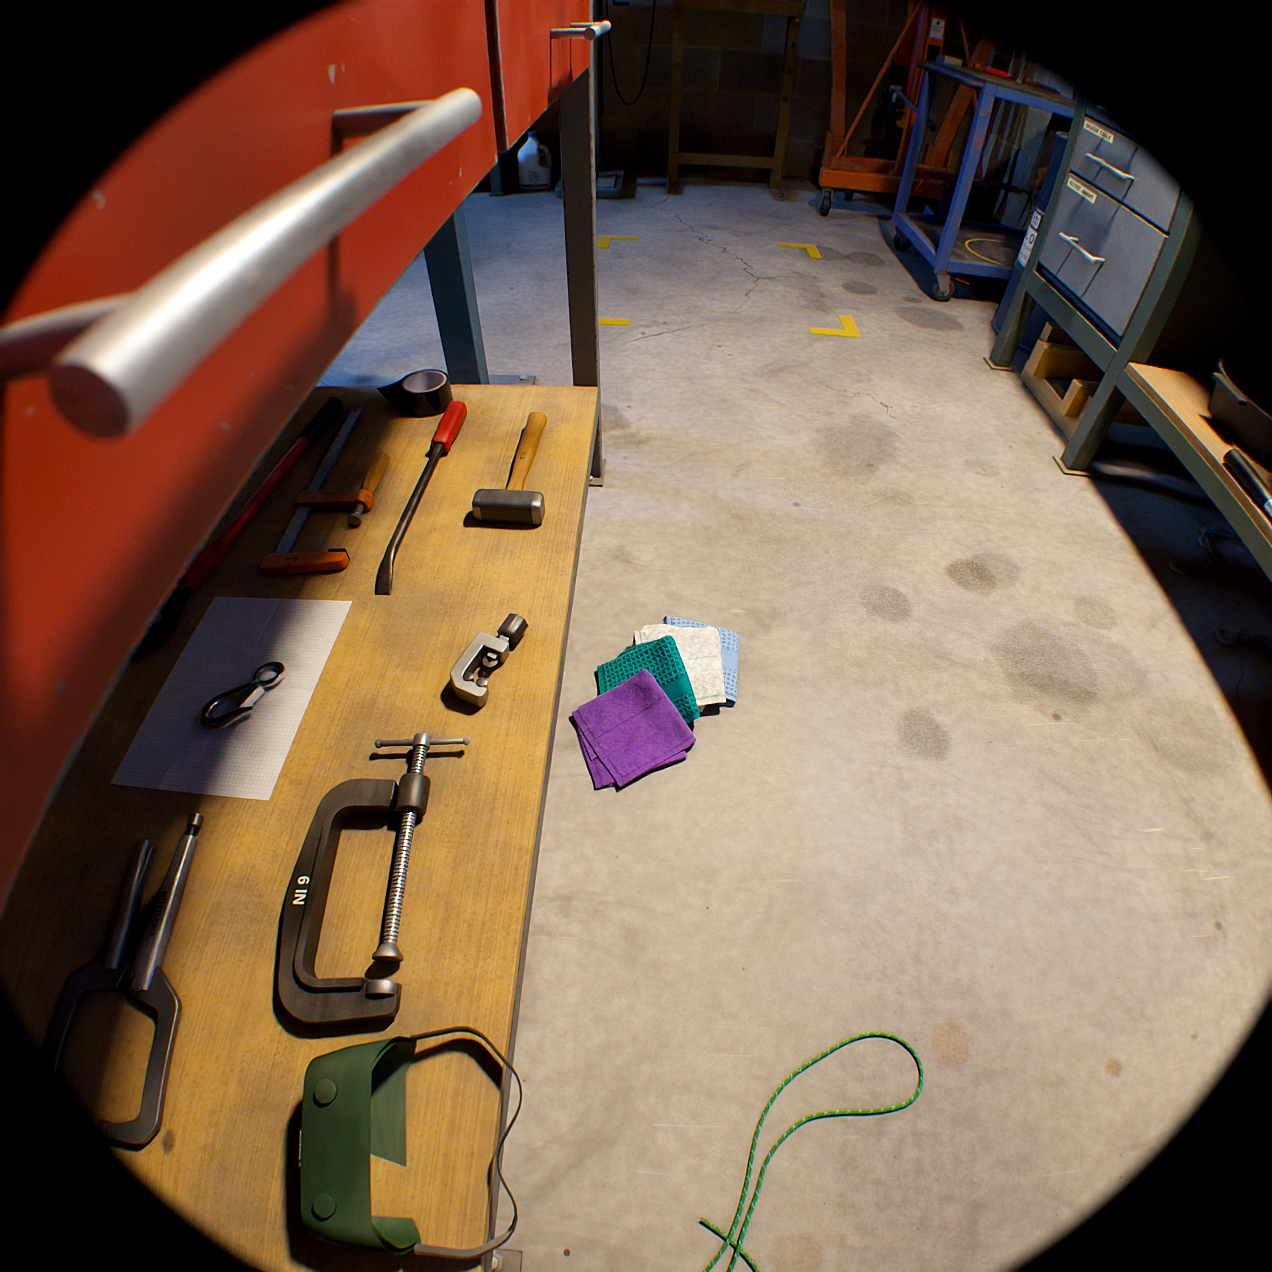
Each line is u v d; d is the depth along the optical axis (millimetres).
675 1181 619
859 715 999
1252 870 821
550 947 774
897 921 797
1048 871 836
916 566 1219
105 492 109
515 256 2257
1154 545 1288
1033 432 1556
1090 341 1330
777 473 1401
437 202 274
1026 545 1269
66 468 99
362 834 635
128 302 70
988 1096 664
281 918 578
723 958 769
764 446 1468
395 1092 489
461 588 856
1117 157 1130
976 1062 688
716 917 801
